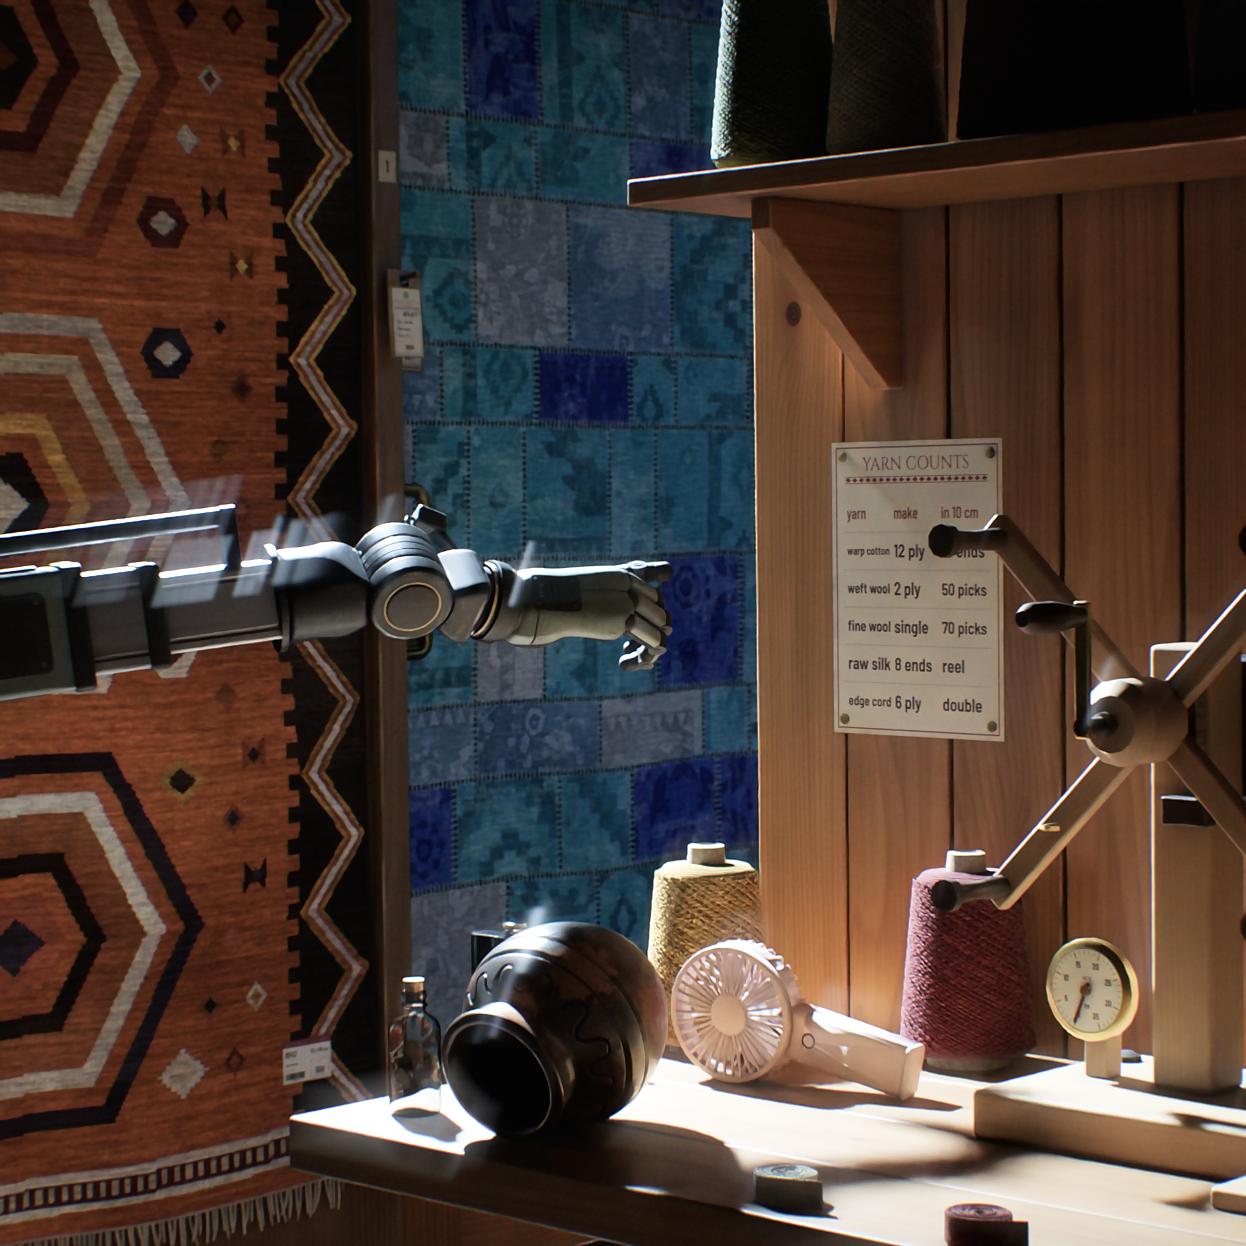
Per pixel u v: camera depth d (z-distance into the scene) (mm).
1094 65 2136
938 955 2316
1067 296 2344
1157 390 2289
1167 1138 1963
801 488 2542
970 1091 2240
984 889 2082
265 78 3669
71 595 2180
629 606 2347
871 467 2487
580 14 4554
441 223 4343
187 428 3586
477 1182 2039
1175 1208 1861
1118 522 2318
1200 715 2021
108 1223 3526
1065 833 2068
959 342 2419
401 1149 2092
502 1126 2088
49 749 3444
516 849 4483
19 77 3403
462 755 4399
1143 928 2316
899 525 2468
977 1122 2072
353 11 3775
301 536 3717
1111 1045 2106
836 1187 1930
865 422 2491
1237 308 2236
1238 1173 1926
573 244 4540
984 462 2405
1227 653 1973
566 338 4532
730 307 4813
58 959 3459
